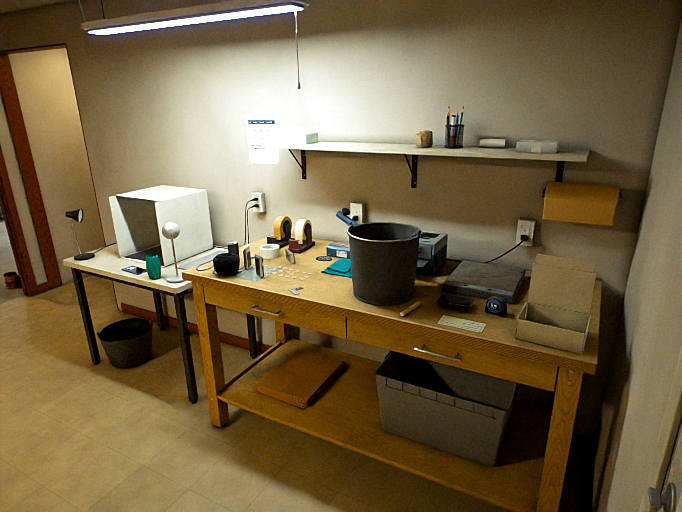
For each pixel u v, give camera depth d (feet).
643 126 5.815
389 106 7.327
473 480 6.031
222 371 7.911
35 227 13.644
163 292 8.246
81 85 10.738
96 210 15.288
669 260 3.558
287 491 6.813
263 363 8.780
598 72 5.872
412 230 6.201
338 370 8.361
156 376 9.708
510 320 5.459
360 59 7.326
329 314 6.133
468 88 6.679
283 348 9.292
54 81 13.549
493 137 6.714
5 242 19.227
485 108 6.649
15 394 9.197
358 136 7.741
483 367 5.270
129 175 10.874
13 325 12.048
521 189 6.743
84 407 8.768
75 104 14.179
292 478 7.043
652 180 5.493
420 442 6.695
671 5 5.344
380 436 6.842
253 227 9.484
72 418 8.469
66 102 13.936
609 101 5.908
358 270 5.883
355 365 8.658
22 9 10.873
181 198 8.916
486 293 6.001
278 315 6.398
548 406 7.549
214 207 9.849
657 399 3.148
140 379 9.614
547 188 6.182
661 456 2.578
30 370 10.011
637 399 3.960
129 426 8.234
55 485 6.997
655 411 3.148
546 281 5.178
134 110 10.139
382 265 5.678
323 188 8.383
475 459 6.311
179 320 8.223
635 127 5.858
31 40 11.126
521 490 5.866
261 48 8.133
